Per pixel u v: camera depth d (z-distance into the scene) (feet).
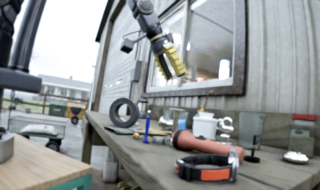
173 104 4.563
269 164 1.093
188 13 4.875
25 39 1.183
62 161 1.161
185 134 1.335
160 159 1.020
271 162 1.169
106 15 23.395
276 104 2.149
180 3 5.123
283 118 1.924
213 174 0.676
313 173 0.879
